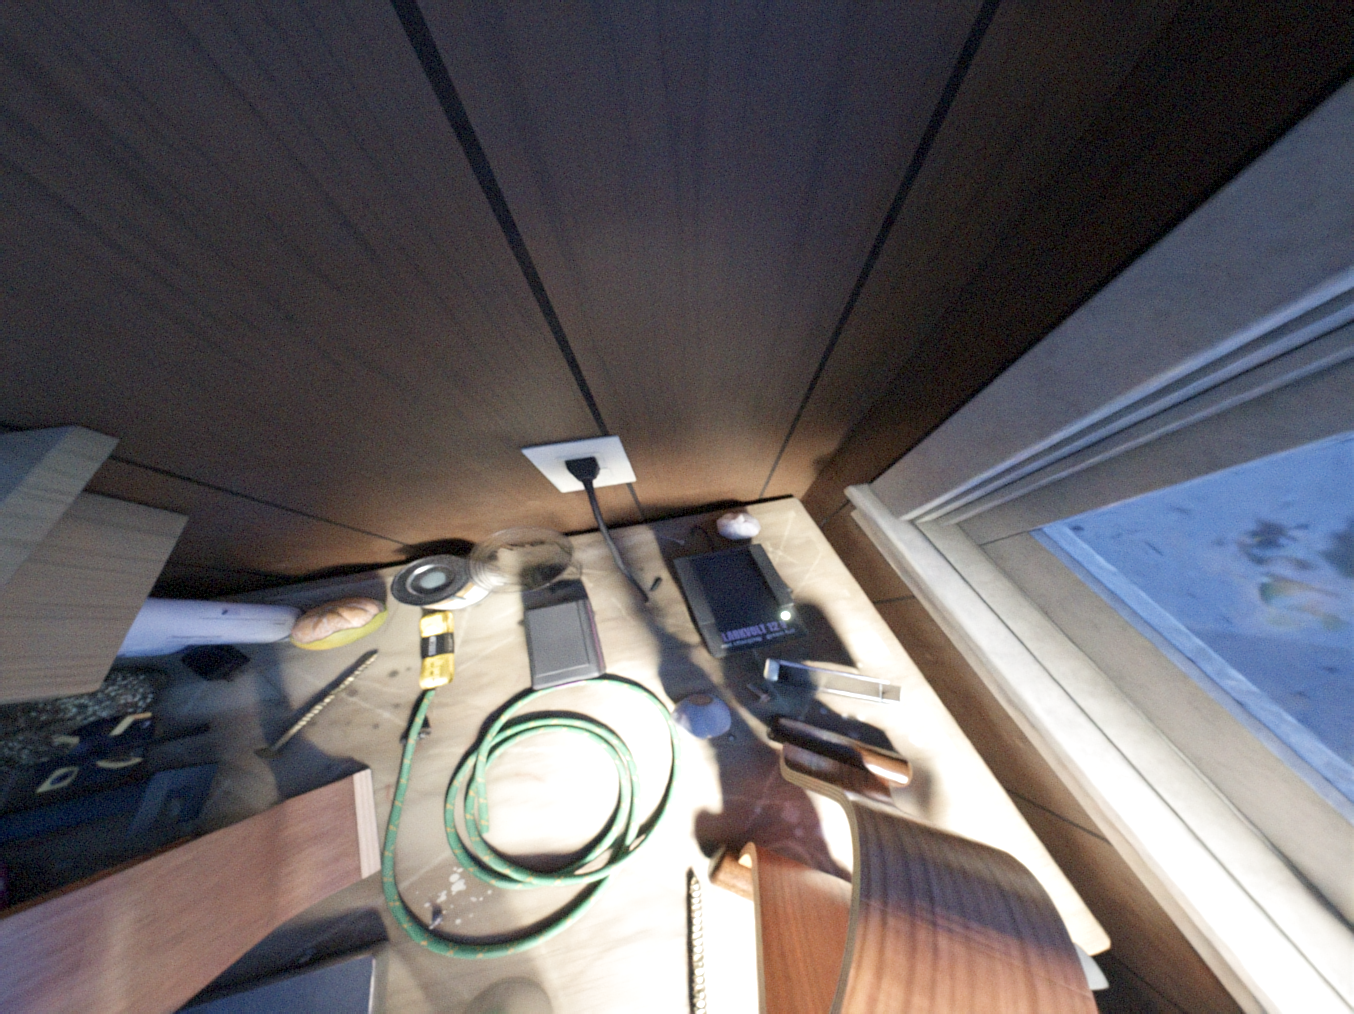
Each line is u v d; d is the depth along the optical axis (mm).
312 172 131
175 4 96
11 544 171
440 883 325
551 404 276
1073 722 276
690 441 373
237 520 339
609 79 125
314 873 313
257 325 178
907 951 167
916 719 404
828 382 323
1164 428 197
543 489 407
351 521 386
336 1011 281
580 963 298
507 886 320
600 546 532
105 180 123
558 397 270
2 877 315
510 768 375
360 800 353
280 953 300
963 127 160
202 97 111
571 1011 284
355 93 116
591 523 546
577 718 399
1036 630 317
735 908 317
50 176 120
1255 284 135
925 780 371
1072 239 189
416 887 323
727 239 185
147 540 280
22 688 207
